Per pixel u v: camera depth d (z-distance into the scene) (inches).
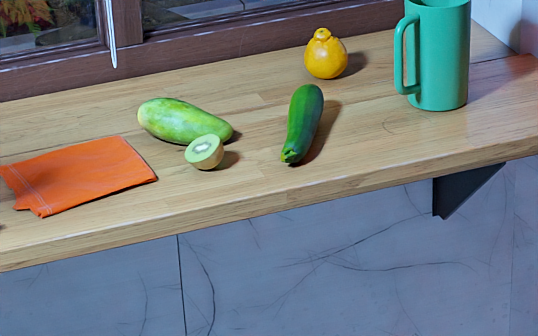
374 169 79.99
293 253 93.64
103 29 91.47
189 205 77.33
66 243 75.26
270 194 78.28
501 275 100.59
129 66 92.14
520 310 102.64
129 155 81.74
